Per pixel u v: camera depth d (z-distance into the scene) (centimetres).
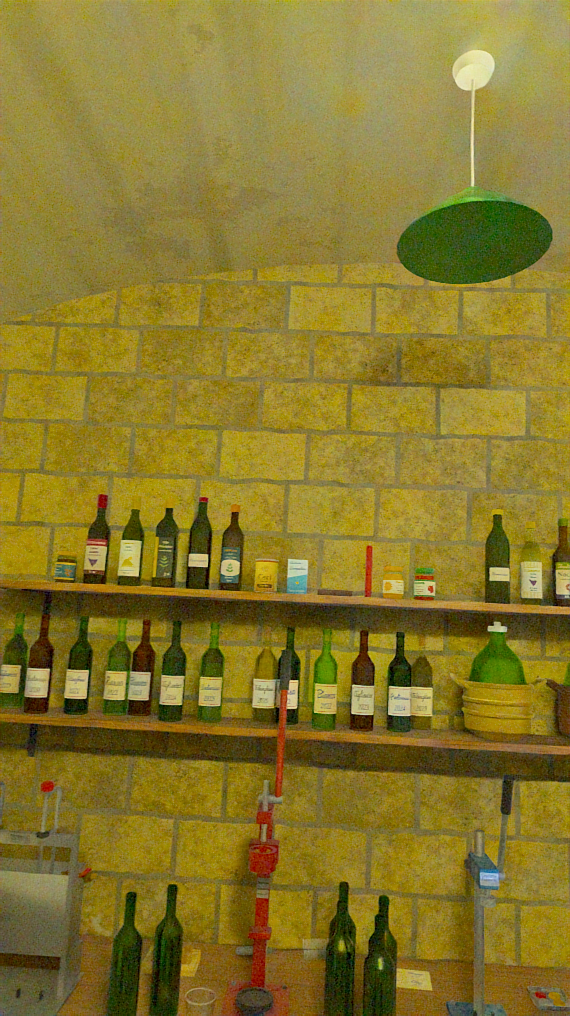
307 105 173.5
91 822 219.0
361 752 219.5
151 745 222.4
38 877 183.2
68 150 179.9
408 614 226.4
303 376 241.9
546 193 203.5
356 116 177.2
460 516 231.3
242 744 221.3
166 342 246.1
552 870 211.4
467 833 214.1
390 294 245.9
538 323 241.9
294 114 176.5
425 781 217.2
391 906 211.4
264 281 248.7
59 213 203.1
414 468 234.7
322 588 228.9
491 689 200.8
